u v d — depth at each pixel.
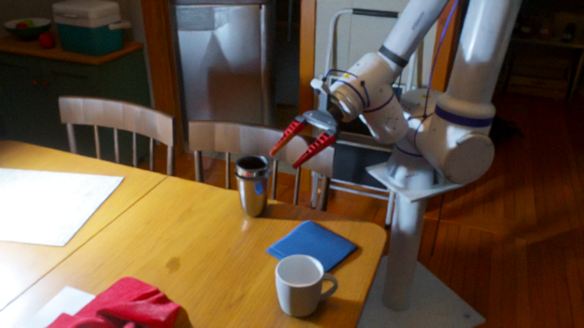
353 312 0.890
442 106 1.313
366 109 1.248
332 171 1.214
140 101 2.711
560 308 1.919
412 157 1.546
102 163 1.378
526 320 1.862
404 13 1.322
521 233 2.344
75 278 0.962
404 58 1.339
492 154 1.336
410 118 1.473
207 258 1.019
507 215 2.482
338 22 2.198
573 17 3.846
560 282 2.049
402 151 1.564
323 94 1.171
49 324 0.850
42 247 1.046
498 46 1.211
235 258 1.020
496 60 1.230
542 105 3.821
